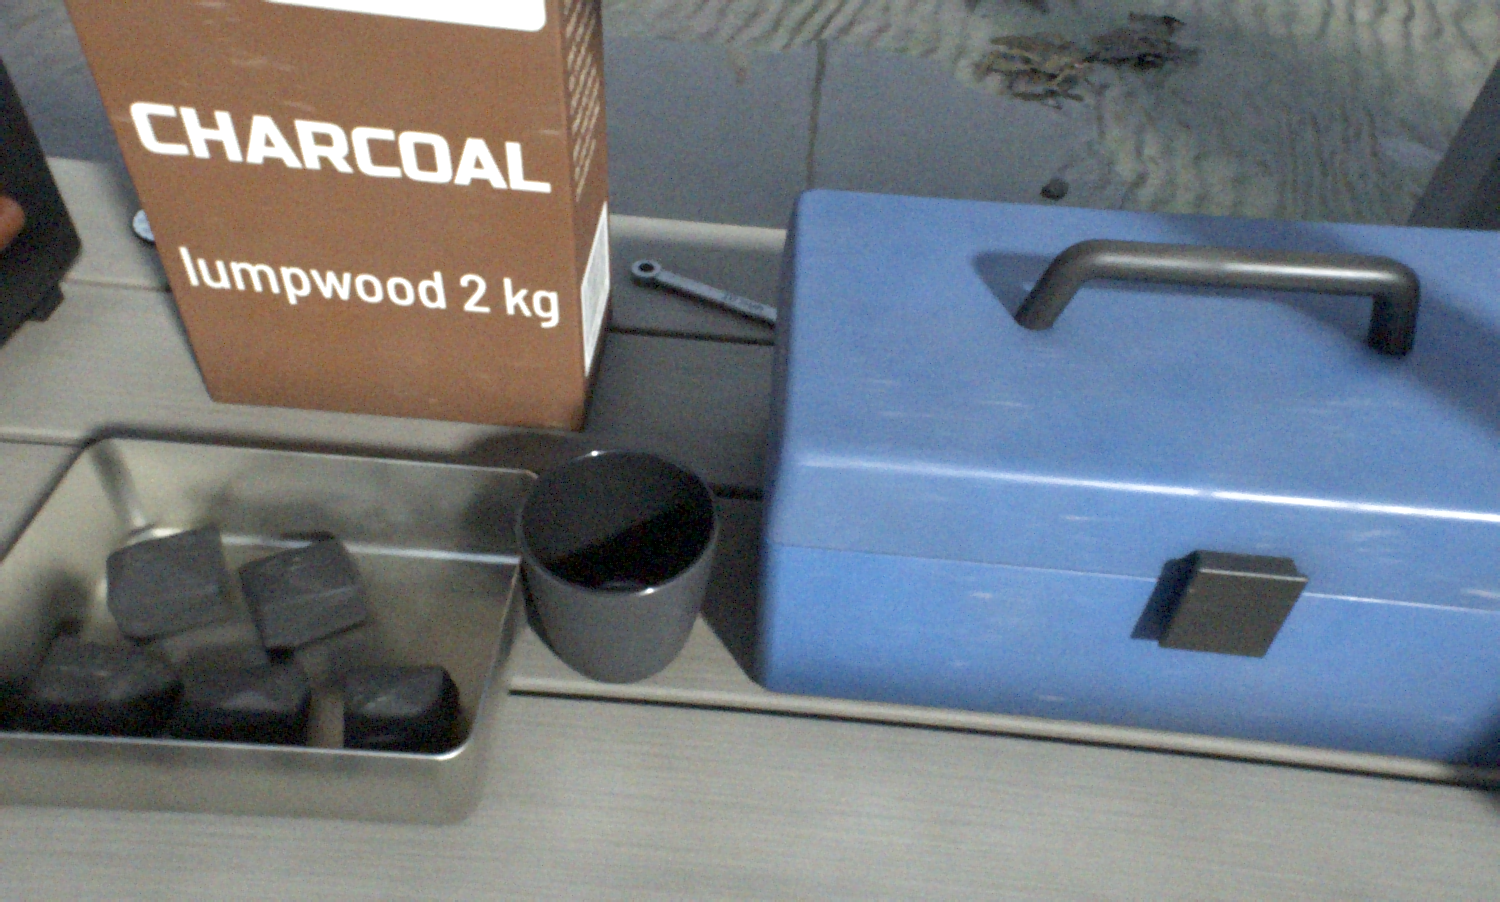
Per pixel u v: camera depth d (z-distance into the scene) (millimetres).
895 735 519
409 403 641
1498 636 465
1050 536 445
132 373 664
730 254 787
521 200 550
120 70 521
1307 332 501
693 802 490
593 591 464
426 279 584
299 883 459
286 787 453
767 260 784
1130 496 431
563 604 475
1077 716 524
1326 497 430
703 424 661
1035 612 475
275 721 475
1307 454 445
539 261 573
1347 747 524
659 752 506
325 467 546
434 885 460
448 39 500
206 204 564
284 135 536
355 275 586
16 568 496
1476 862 497
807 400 452
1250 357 487
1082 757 518
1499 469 445
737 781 498
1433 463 446
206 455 545
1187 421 455
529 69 506
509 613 484
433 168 542
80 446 632
